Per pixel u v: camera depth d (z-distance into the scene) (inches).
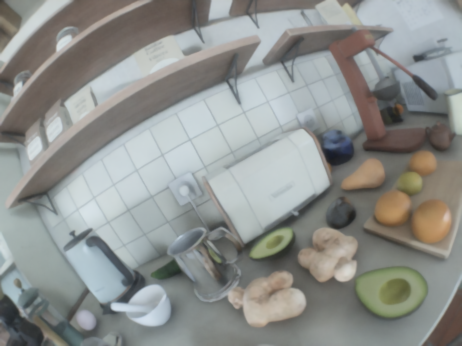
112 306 8.58
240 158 18.08
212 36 21.90
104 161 19.65
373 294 4.57
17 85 9.62
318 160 15.99
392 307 3.32
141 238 21.20
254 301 7.79
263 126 23.33
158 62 16.83
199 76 17.01
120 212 20.47
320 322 5.73
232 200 14.62
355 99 18.94
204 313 9.71
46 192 17.32
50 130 14.40
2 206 9.76
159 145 20.96
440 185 6.28
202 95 22.42
